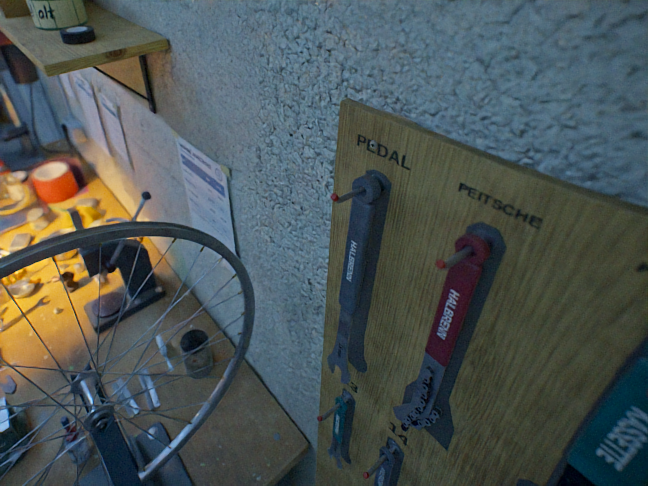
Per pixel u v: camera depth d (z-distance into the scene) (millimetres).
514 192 320
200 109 799
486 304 381
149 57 908
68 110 1826
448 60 364
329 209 582
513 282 351
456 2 342
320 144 543
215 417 1030
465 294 367
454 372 448
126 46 749
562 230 305
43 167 1793
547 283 329
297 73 529
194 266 1235
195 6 670
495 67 336
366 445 679
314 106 526
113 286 1384
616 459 330
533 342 359
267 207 729
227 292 1080
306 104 537
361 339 570
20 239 1561
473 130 369
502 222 337
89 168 1991
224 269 1027
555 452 393
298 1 481
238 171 768
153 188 1278
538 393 378
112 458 688
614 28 280
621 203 279
